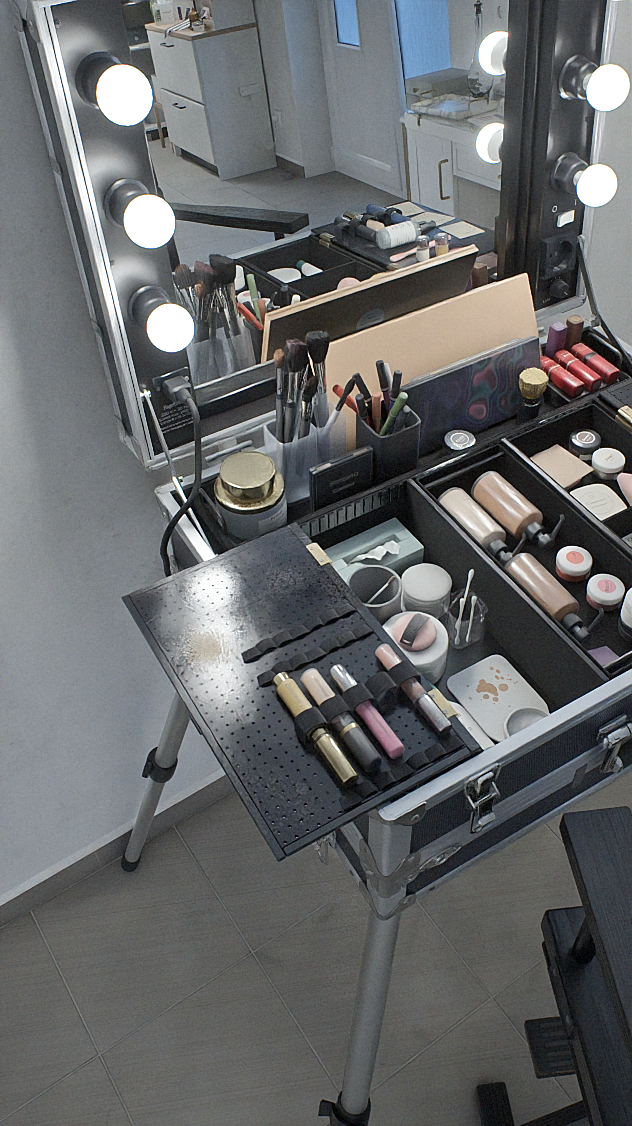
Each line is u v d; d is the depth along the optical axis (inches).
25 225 39.58
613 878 32.80
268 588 38.58
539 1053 53.84
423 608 41.89
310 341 40.18
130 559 54.95
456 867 38.31
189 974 67.20
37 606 53.04
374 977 41.15
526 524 42.45
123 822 71.38
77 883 71.95
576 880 33.49
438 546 43.17
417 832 33.90
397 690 34.45
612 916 31.91
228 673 35.76
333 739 33.00
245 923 69.55
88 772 65.10
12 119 36.77
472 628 42.32
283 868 72.34
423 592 41.86
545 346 50.31
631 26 51.98
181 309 37.28
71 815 67.03
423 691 34.57
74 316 43.43
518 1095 61.53
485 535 41.61
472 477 45.55
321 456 44.90
